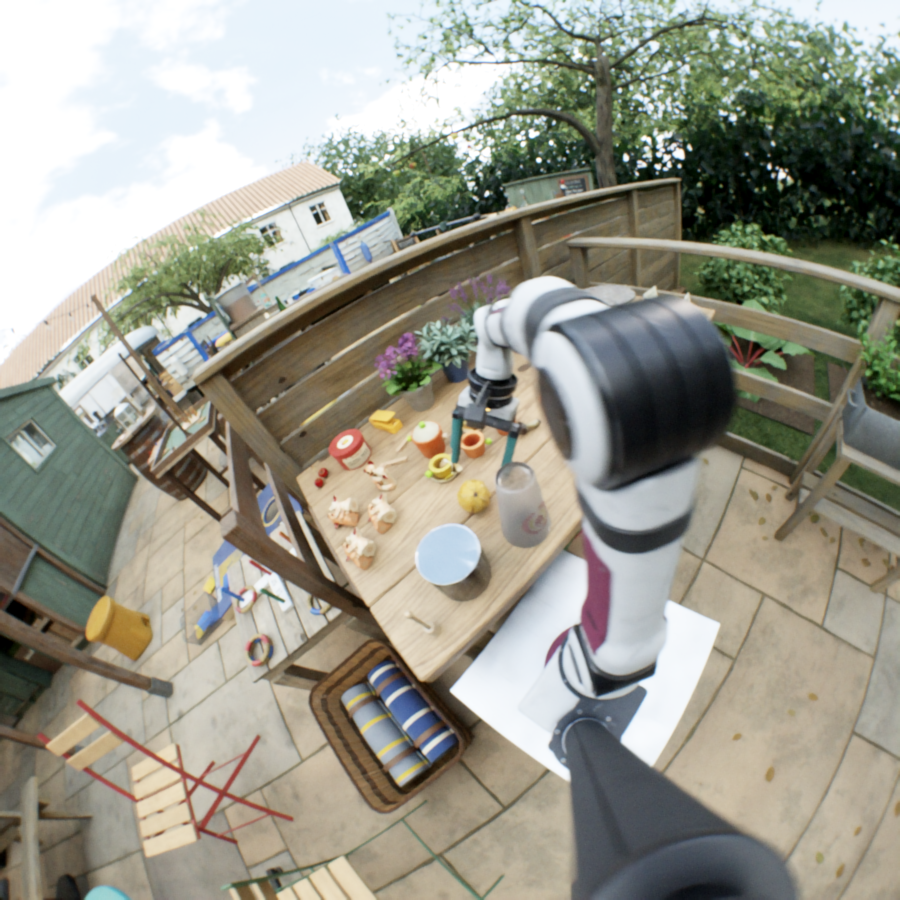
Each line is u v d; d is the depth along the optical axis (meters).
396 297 0.944
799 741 0.370
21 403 1.633
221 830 0.504
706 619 0.424
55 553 1.449
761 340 1.575
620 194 1.502
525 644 0.516
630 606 0.144
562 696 0.307
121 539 2.449
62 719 0.789
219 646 1.269
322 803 0.651
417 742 0.723
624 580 0.135
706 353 0.080
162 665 1.197
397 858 0.478
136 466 2.113
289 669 0.869
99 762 0.620
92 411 4.202
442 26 1.696
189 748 0.807
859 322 1.150
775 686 0.543
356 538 0.565
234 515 0.507
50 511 1.615
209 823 0.519
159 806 0.335
